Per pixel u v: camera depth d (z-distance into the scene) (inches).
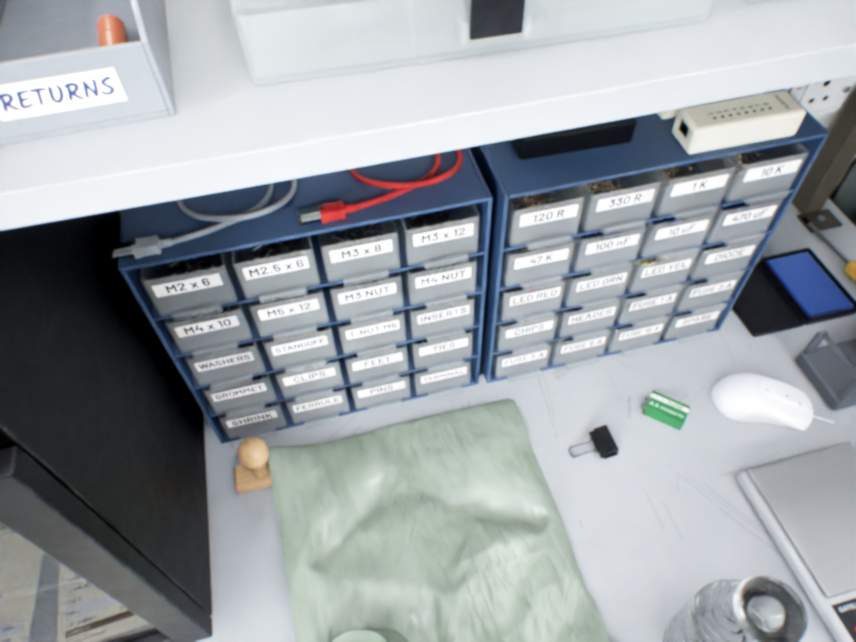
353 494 27.49
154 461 21.71
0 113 12.75
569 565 25.63
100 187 12.78
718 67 14.37
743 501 27.43
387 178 22.60
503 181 22.35
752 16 15.63
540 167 22.75
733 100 23.05
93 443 17.15
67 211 13.02
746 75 14.66
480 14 13.69
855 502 26.09
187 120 13.67
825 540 25.21
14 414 13.55
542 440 29.35
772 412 28.77
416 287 24.50
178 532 22.65
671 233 25.69
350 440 29.19
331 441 29.14
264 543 26.82
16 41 15.43
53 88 12.66
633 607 24.99
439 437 28.94
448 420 29.59
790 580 25.47
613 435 29.42
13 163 12.92
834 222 37.05
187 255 20.58
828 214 37.45
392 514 27.08
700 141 22.48
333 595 24.84
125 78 12.91
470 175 22.59
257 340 24.67
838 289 33.57
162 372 24.85
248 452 26.10
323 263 23.81
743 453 28.75
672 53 14.76
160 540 20.68
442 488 27.83
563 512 27.30
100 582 17.97
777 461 27.23
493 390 31.01
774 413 28.77
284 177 13.66
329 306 25.46
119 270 20.36
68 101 12.93
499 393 30.90
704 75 14.36
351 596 25.11
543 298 26.94
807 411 29.18
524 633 24.14
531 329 28.51
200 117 13.73
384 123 13.45
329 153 13.48
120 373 20.28
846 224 37.15
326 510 26.67
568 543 26.32
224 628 24.89
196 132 13.41
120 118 13.51
